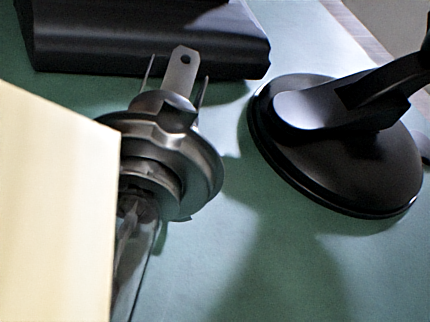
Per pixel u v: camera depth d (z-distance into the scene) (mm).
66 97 158
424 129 204
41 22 148
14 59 161
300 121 155
